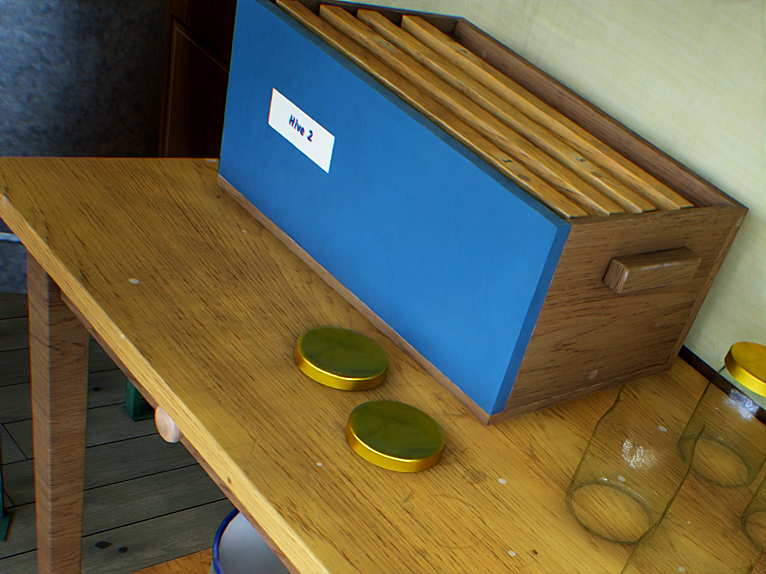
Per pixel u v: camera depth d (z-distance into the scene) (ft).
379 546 2.269
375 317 2.987
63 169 3.041
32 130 3.967
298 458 2.403
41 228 2.754
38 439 3.556
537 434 2.871
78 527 3.870
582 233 2.504
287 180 3.067
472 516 2.475
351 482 2.406
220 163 3.281
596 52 3.524
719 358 3.538
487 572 2.336
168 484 5.833
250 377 2.580
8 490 5.361
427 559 2.295
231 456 2.320
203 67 5.295
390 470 2.497
